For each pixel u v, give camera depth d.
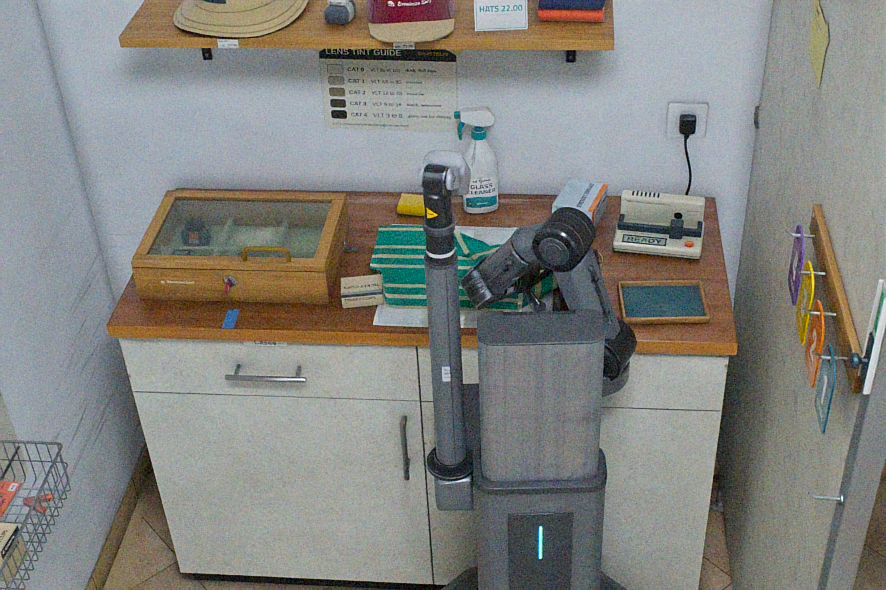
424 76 2.632
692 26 2.509
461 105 2.669
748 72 2.560
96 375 2.989
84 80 2.716
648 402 2.475
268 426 2.614
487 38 2.275
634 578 2.810
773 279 2.373
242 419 2.609
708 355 2.386
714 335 2.357
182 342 2.489
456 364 1.980
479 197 2.702
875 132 1.610
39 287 2.653
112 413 3.101
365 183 2.816
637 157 2.710
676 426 2.509
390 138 2.737
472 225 2.694
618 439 2.546
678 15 2.497
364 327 2.417
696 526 2.685
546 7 2.299
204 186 2.862
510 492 2.055
